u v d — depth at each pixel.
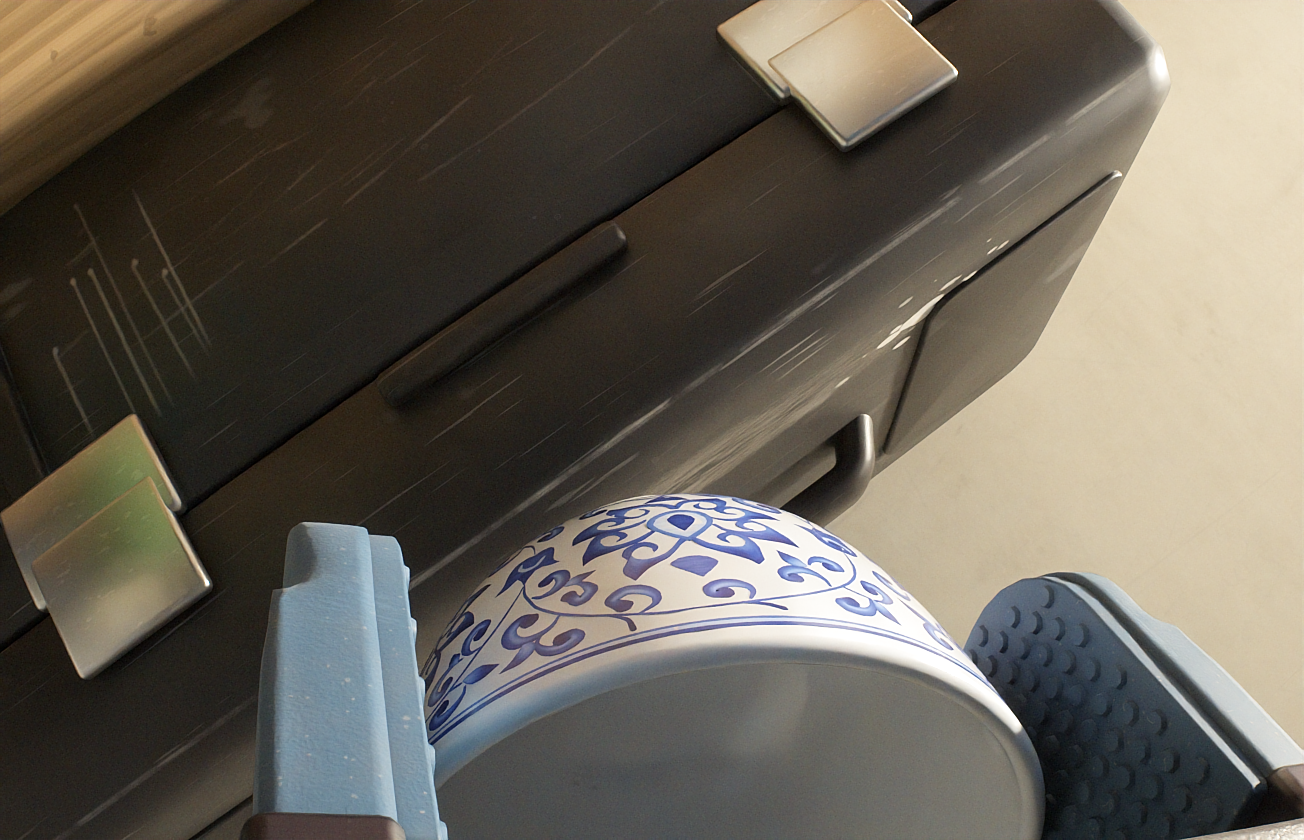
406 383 0.258
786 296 0.270
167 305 0.276
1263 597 0.503
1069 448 0.533
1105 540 0.516
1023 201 0.290
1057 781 0.136
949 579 0.513
